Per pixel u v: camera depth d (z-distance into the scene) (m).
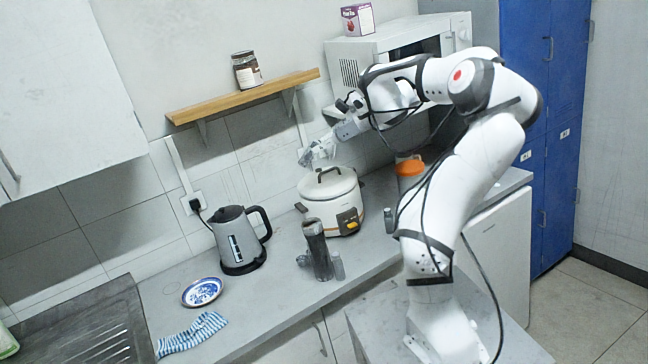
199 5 1.395
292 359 1.319
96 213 1.411
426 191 0.845
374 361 1.030
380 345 1.070
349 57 1.519
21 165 1.017
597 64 1.900
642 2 1.661
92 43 1.020
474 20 1.637
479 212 1.593
